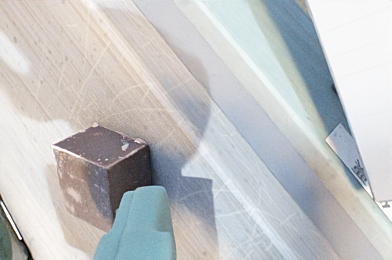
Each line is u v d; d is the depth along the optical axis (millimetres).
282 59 214
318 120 200
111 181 135
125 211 89
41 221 245
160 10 182
